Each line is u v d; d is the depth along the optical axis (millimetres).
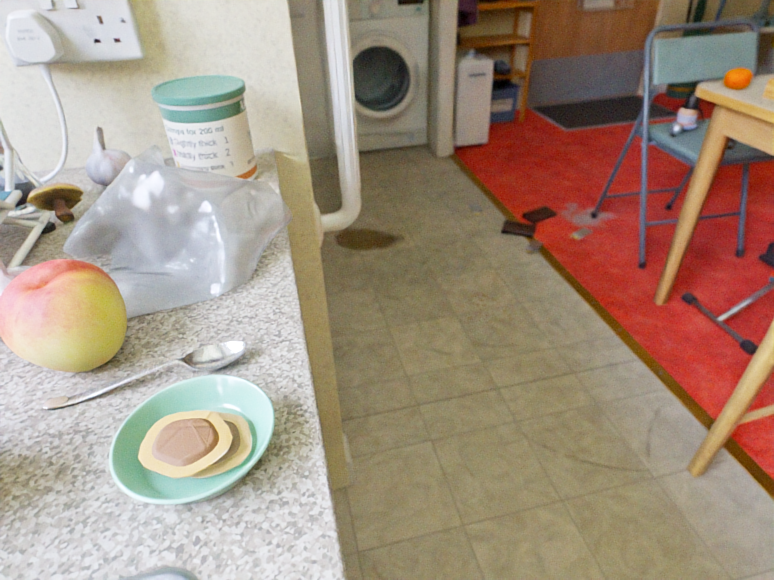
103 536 285
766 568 1115
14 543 284
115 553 277
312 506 295
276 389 370
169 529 287
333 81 778
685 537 1171
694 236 2243
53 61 619
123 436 315
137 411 329
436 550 1160
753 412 1228
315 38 2714
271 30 692
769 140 1347
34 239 538
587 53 3708
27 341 349
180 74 696
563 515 1219
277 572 266
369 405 1511
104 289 378
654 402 1491
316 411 353
